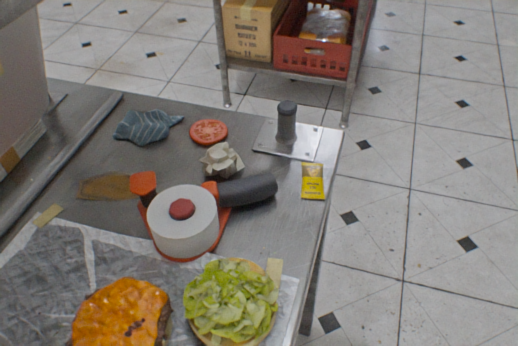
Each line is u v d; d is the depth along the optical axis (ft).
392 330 4.578
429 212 5.676
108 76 7.944
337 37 6.520
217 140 2.501
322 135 2.558
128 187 2.278
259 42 6.581
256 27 6.415
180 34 9.006
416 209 5.712
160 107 2.758
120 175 2.339
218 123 2.605
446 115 7.072
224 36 6.398
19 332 1.735
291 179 2.310
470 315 4.686
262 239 2.041
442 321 4.642
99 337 1.567
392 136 6.727
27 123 1.597
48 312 1.794
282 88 7.650
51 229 2.090
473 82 7.712
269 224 2.102
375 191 5.937
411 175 6.142
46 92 1.654
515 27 9.086
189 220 1.892
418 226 5.519
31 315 1.785
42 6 9.969
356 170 6.220
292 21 7.272
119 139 2.547
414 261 5.162
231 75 7.946
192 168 2.375
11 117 1.489
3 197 2.238
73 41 8.840
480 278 4.997
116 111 2.732
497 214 5.644
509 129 6.816
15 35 1.347
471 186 5.988
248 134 2.570
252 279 1.722
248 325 1.580
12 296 1.845
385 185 6.013
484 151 6.472
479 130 6.806
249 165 2.388
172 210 1.899
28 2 1.214
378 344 4.476
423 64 8.132
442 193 5.903
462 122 6.945
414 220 5.586
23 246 2.021
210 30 9.116
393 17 9.436
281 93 7.546
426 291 4.889
